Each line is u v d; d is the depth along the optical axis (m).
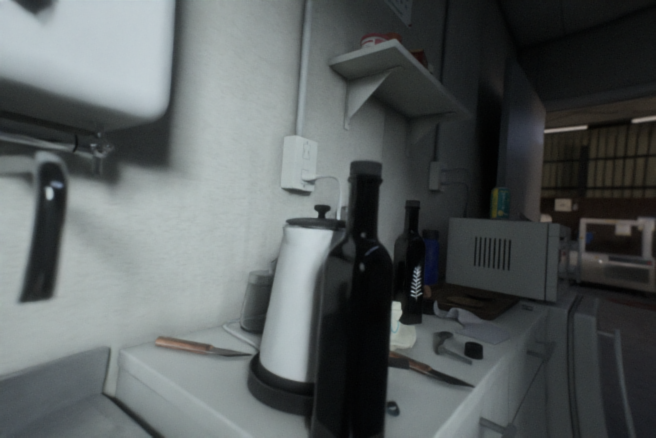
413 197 1.372
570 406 1.110
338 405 0.321
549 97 2.547
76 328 0.507
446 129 1.618
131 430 0.438
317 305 0.413
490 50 2.121
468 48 1.803
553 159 9.347
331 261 0.343
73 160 0.494
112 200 0.532
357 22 1.017
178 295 0.619
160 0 0.399
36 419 0.479
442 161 1.598
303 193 0.861
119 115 0.392
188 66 0.617
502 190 1.273
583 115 8.343
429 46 1.423
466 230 1.310
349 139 1.009
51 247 0.241
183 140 0.614
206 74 0.645
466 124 1.839
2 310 0.458
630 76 2.317
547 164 9.420
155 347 0.557
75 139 0.428
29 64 0.324
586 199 8.746
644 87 2.268
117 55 0.366
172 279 0.609
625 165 8.517
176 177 0.607
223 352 0.533
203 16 0.637
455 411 0.430
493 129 2.269
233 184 0.698
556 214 9.090
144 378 0.490
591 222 8.218
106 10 0.360
